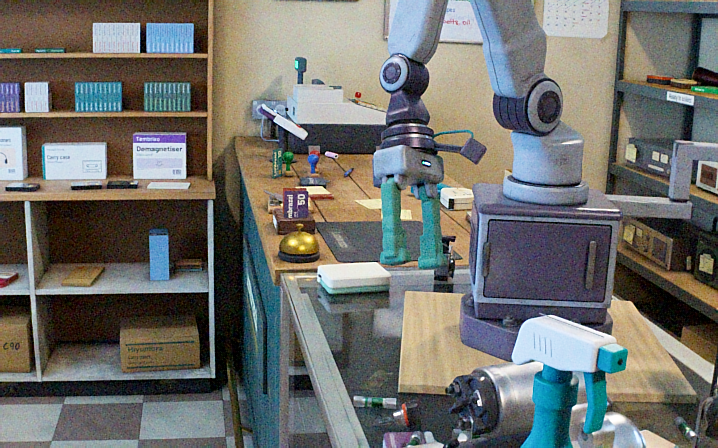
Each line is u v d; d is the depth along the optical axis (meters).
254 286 2.463
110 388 3.242
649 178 3.415
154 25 3.156
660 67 3.718
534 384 0.625
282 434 1.720
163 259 3.234
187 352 3.276
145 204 3.419
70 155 3.224
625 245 3.788
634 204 1.265
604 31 3.628
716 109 2.933
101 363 3.303
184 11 3.274
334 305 1.713
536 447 0.627
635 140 3.613
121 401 3.208
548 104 1.164
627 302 1.486
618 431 0.850
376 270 1.567
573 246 1.199
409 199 2.350
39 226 3.175
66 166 3.231
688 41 3.716
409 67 1.035
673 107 3.775
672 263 3.381
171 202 3.438
